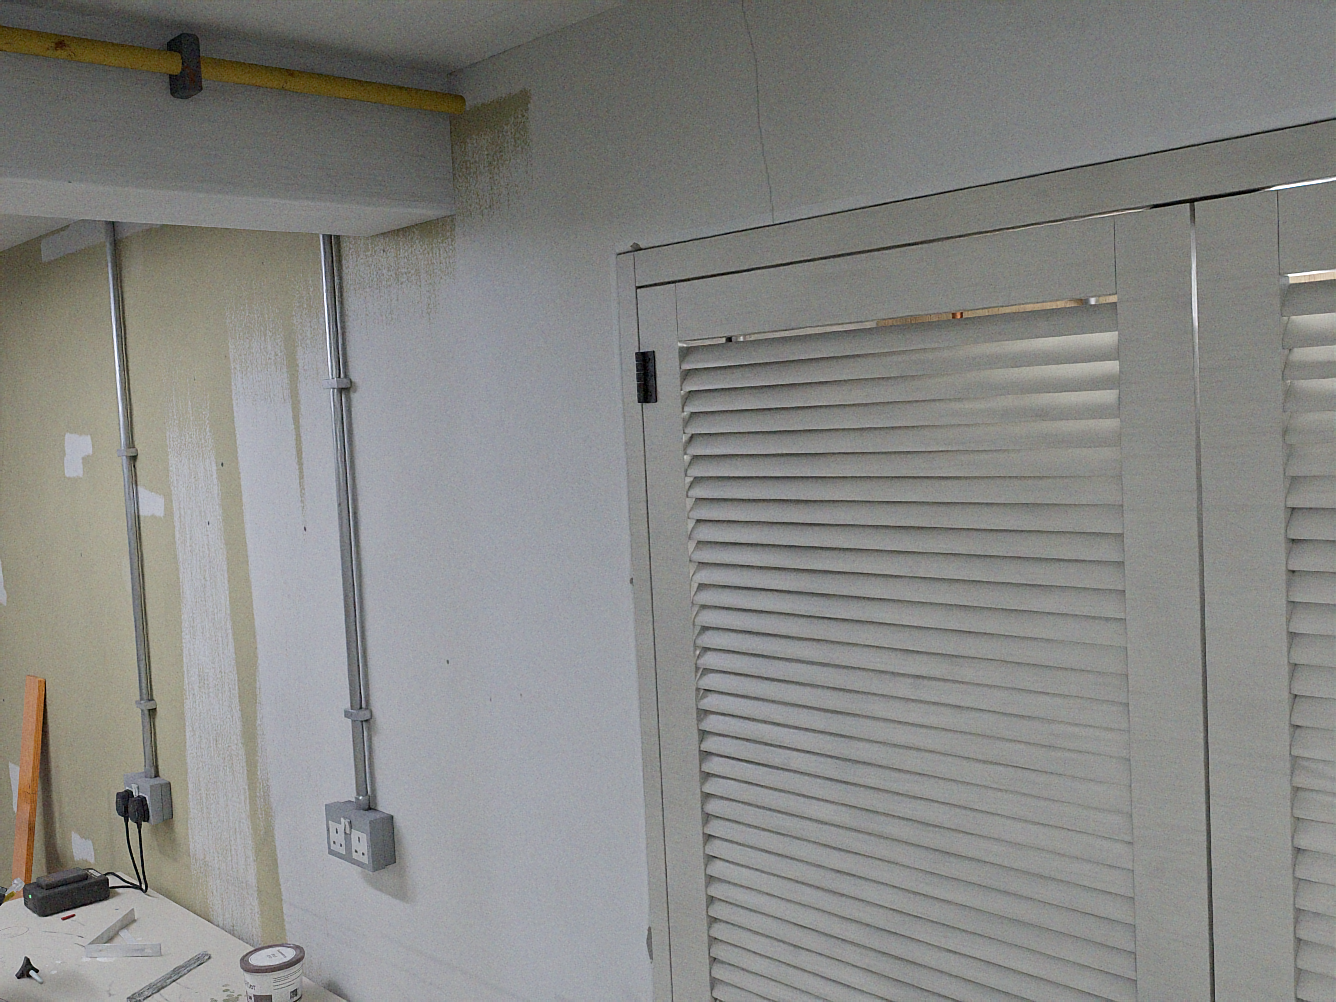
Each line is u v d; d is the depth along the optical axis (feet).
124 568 9.751
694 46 5.094
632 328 5.479
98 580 10.156
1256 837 3.732
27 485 11.195
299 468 7.670
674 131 5.210
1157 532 3.876
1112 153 3.887
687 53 5.124
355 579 7.299
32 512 11.155
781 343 4.946
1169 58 3.741
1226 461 3.711
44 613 11.131
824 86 4.648
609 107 5.477
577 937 6.076
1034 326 4.144
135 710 9.810
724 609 5.277
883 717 4.686
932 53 4.313
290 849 8.132
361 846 7.167
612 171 5.494
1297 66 3.492
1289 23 3.498
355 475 7.212
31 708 11.276
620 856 5.803
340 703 7.531
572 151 5.671
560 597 5.972
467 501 6.450
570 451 5.839
